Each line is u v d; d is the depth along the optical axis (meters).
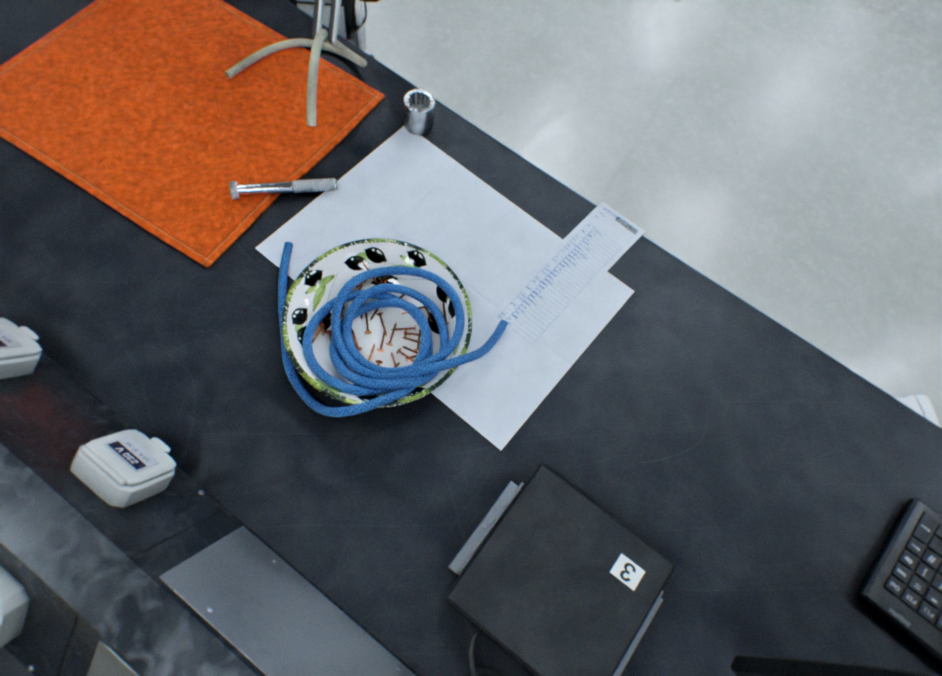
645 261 0.911
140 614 0.580
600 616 0.676
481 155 0.960
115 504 0.638
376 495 0.743
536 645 0.659
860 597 0.740
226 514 0.714
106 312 0.804
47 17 0.986
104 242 0.843
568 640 0.664
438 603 0.703
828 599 0.745
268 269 0.849
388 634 0.687
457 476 0.761
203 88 0.956
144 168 0.890
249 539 0.699
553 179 0.955
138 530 0.630
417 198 0.917
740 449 0.809
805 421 0.833
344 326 0.792
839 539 0.774
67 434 0.684
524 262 0.891
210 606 0.598
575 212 0.934
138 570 0.594
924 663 0.728
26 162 0.880
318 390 0.788
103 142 0.900
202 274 0.837
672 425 0.813
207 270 0.840
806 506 0.787
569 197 0.944
